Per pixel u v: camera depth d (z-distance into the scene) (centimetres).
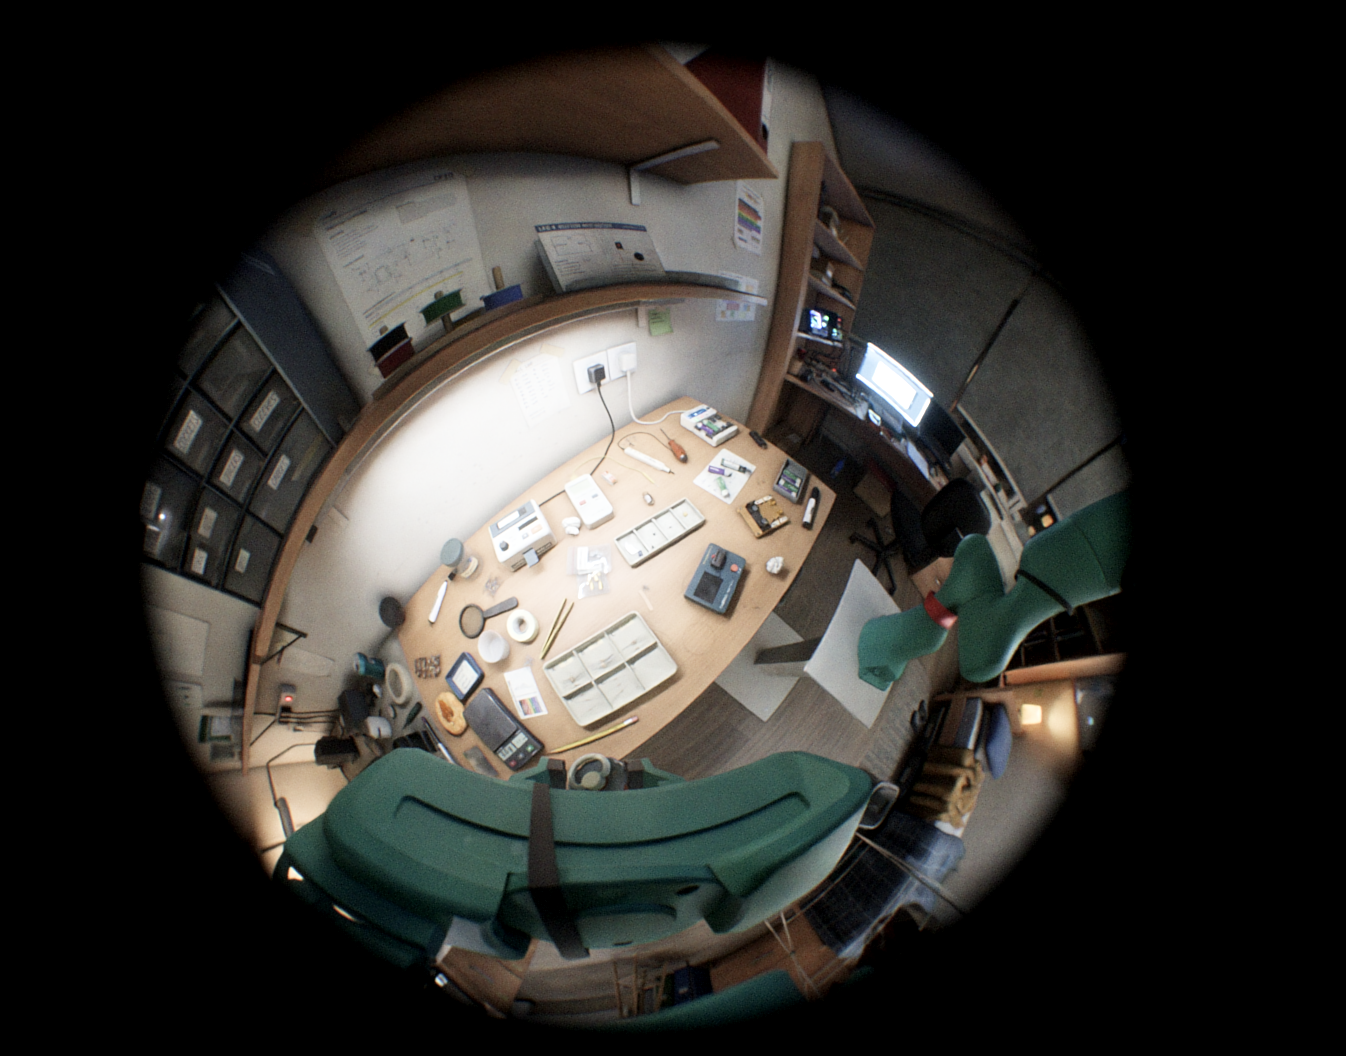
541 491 53.7
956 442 39.9
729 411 104.2
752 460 56.2
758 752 75.7
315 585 14.2
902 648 22.9
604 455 57.2
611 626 38.2
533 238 12.3
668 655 35.3
